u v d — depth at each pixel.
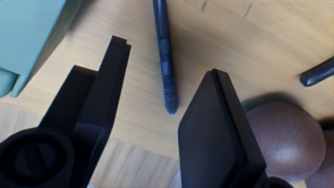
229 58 0.214
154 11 0.180
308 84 0.220
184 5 0.193
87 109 0.051
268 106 0.211
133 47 0.198
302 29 0.215
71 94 0.063
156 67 0.207
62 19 0.126
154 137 0.229
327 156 0.219
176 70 0.210
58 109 0.058
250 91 0.228
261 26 0.209
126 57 0.076
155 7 0.179
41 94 0.200
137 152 0.379
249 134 0.066
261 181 0.064
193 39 0.203
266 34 0.212
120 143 0.369
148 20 0.193
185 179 0.078
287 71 0.227
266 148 0.187
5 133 0.337
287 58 0.223
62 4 0.105
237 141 0.063
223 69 0.217
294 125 0.192
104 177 0.386
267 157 0.185
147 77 0.209
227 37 0.207
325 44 0.224
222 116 0.071
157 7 0.178
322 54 0.227
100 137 0.051
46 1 0.103
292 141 0.185
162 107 0.220
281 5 0.205
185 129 0.092
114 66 0.068
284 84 0.231
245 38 0.210
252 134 0.067
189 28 0.200
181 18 0.196
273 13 0.206
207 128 0.077
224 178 0.060
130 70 0.204
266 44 0.215
